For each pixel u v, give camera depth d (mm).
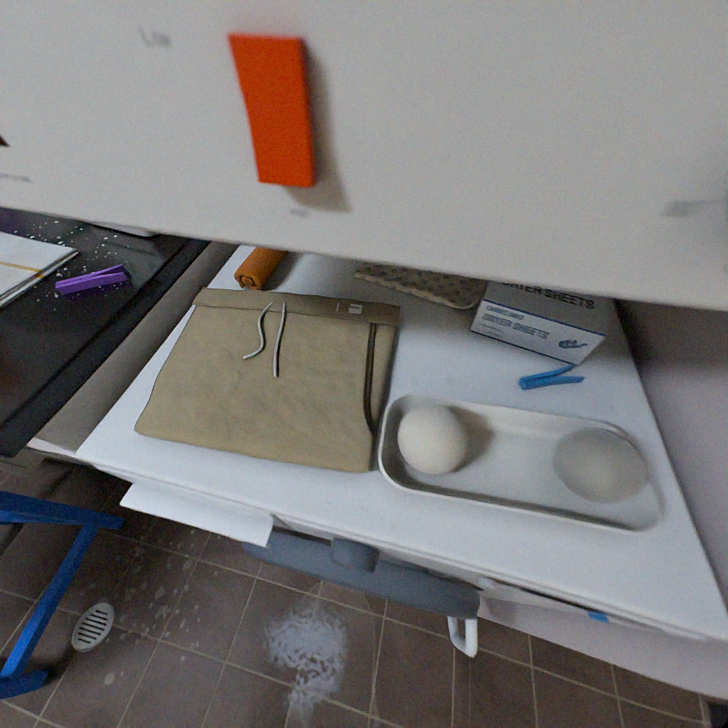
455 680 821
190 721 789
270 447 305
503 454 312
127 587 945
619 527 260
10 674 746
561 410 344
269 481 303
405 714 788
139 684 828
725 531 276
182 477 306
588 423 306
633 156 93
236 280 452
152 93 110
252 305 426
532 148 96
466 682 819
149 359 431
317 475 306
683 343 347
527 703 799
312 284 471
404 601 411
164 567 972
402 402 327
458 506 287
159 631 886
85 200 157
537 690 811
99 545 1011
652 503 263
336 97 98
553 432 320
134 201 150
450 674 827
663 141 89
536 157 98
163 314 441
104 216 162
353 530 278
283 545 447
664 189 97
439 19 80
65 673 845
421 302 446
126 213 157
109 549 1004
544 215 111
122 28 99
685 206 99
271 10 87
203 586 942
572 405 347
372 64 90
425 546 269
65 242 455
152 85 108
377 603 912
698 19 72
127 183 142
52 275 411
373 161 110
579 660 843
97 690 825
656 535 273
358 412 325
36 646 877
